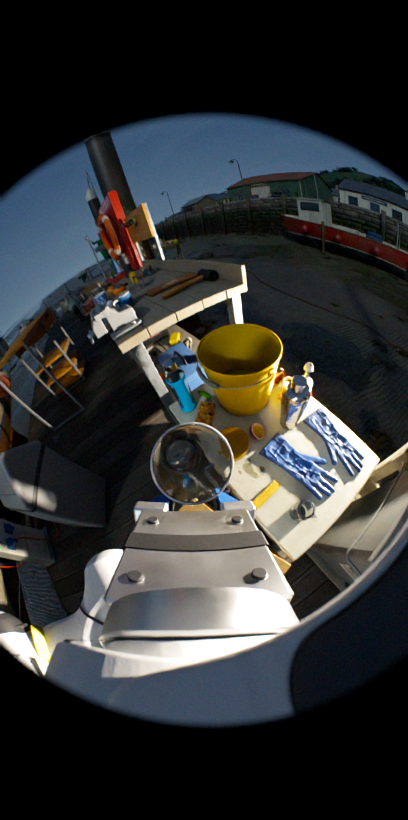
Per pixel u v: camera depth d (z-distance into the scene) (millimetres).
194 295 703
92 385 1921
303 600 654
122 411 1597
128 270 1262
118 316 600
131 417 1544
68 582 833
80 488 962
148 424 1466
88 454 1427
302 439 633
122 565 56
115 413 1604
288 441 641
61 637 78
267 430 678
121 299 731
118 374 1903
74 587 813
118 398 1698
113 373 1938
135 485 1215
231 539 79
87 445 1478
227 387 571
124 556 62
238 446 622
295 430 656
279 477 583
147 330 634
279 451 624
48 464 762
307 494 534
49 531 1085
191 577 55
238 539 79
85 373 2106
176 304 680
